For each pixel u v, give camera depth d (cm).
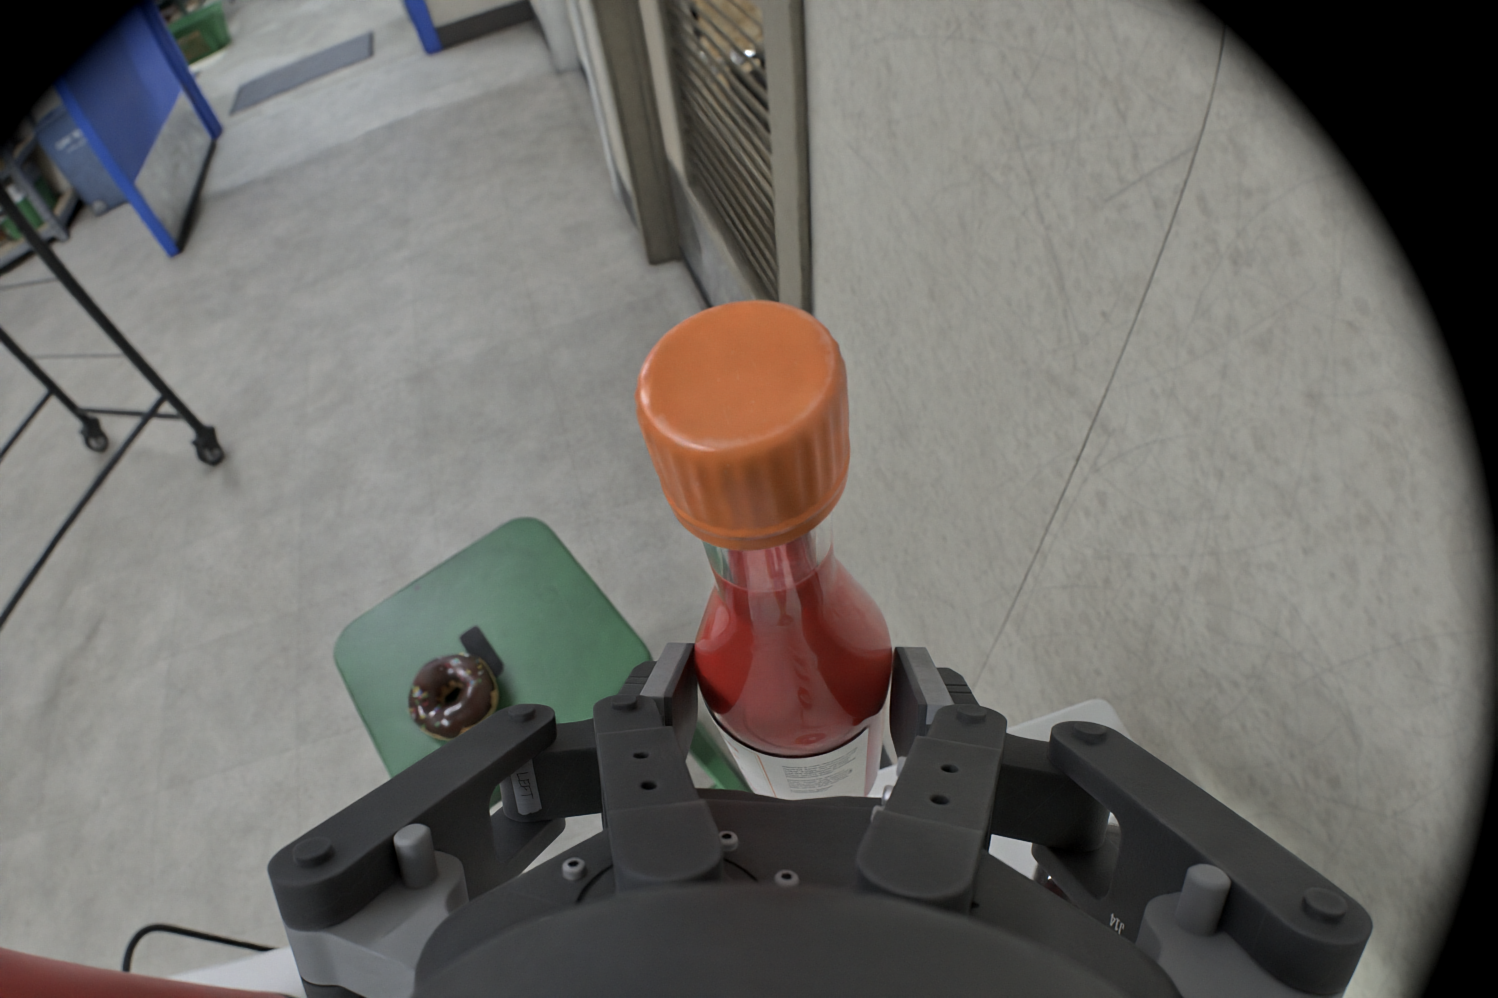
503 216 201.5
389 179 228.3
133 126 214.8
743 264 124.5
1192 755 33.6
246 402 179.5
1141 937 8.5
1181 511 29.5
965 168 36.5
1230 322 23.5
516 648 71.9
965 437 47.8
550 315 173.7
